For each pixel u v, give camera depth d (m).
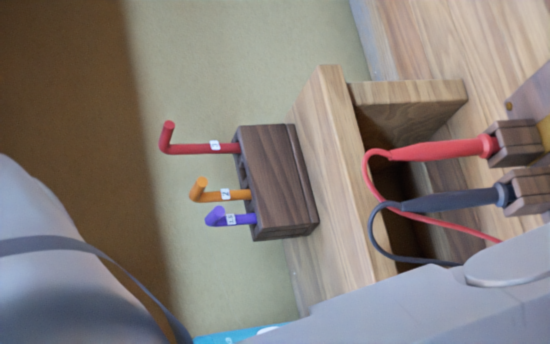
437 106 0.657
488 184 0.645
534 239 0.110
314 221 0.626
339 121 0.596
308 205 0.630
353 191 0.576
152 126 0.715
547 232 0.111
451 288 0.103
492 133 0.556
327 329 0.102
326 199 0.615
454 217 0.693
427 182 0.729
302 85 0.783
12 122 0.675
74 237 0.100
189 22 0.770
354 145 0.592
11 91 0.686
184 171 0.708
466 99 0.658
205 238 0.690
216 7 0.787
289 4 0.817
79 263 0.094
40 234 0.097
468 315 0.094
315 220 0.626
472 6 0.645
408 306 0.102
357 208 0.572
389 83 0.638
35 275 0.089
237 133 0.644
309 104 0.630
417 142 0.719
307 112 0.634
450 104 0.659
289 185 0.632
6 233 0.096
